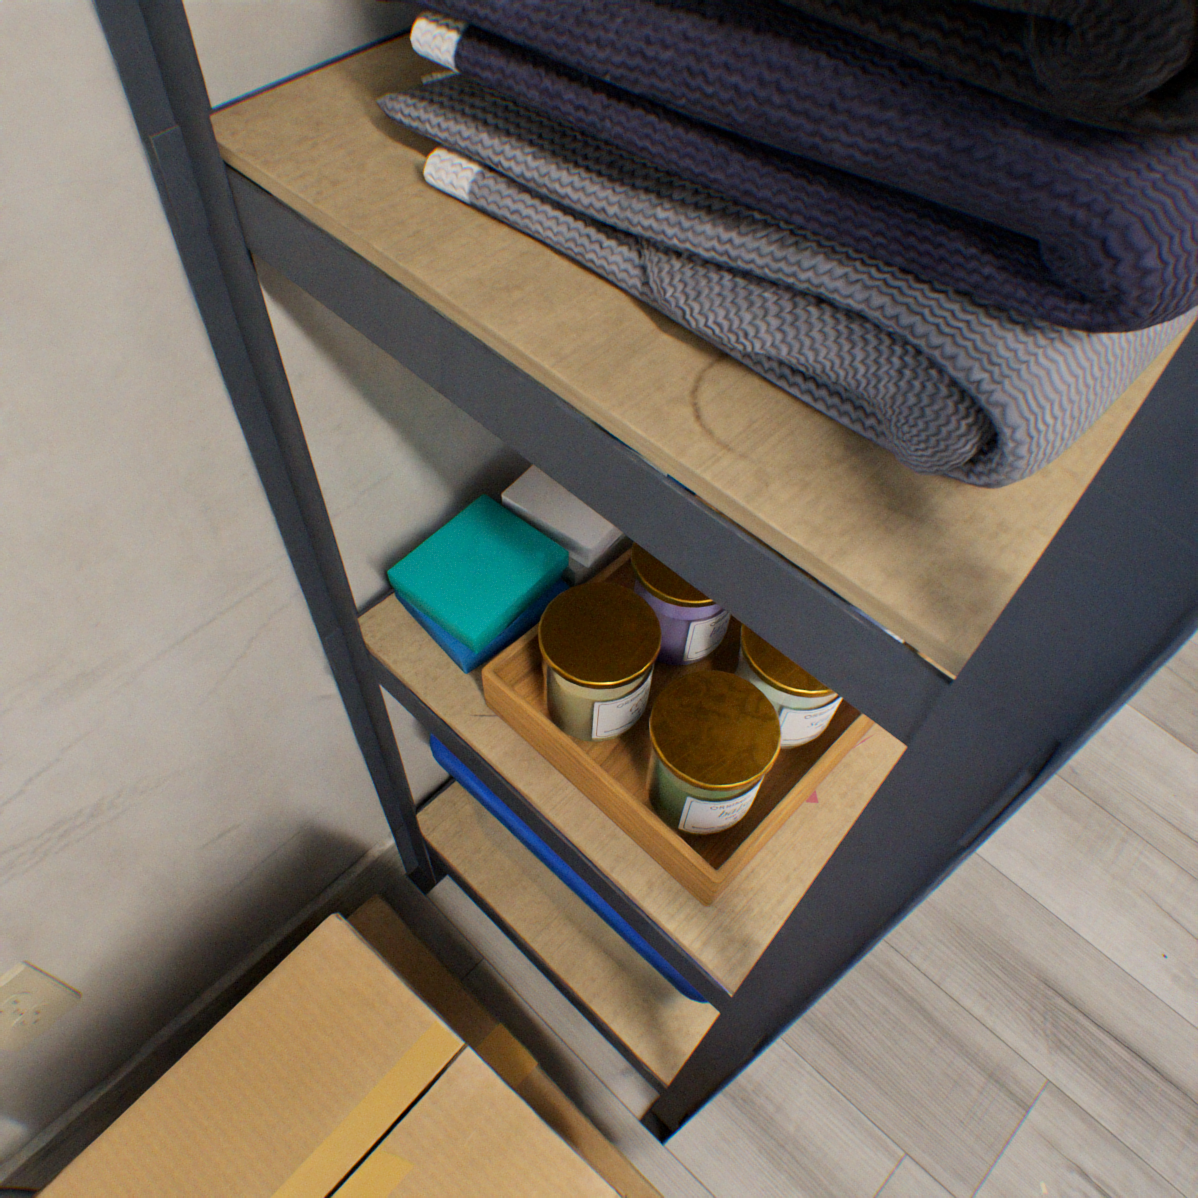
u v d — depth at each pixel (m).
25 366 0.445
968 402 0.271
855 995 1.126
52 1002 0.784
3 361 0.435
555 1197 0.567
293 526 0.630
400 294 0.363
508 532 0.721
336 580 0.664
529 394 0.339
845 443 0.310
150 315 0.479
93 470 0.511
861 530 0.290
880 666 0.289
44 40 0.366
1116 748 1.324
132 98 0.387
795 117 0.249
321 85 0.430
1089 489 0.198
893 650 0.280
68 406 0.476
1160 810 1.272
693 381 0.325
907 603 0.275
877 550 0.286
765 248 0.293
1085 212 0.218
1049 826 1.255
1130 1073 1.081
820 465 0.305
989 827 0.266
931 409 0.269
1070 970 1.148
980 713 0.266
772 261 0.291
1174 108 0.192
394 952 0.870
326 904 1.066
